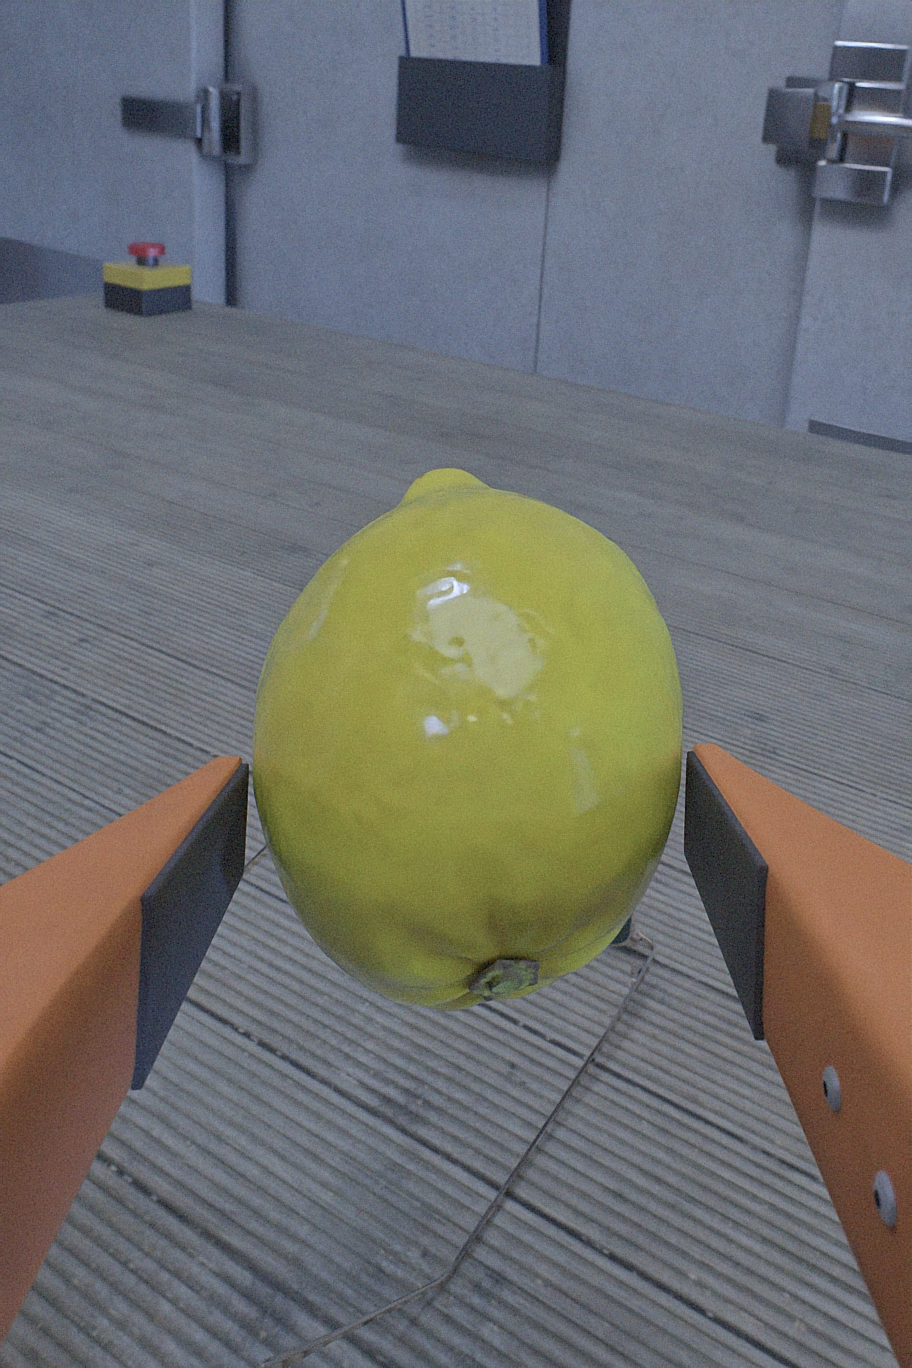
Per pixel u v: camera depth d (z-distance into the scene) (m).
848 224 1.018
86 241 1.597
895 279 1.006
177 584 0.513
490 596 0.128
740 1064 0.278
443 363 1.023
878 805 0.396
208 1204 0.229
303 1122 0.250
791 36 1.082
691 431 0.875
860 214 1.011
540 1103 0.261
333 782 0.116
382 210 1.392
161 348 0.969
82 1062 0.083
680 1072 0.274
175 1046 0.266
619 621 0.136
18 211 1.667
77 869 0.099
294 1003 0.283
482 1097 0.261
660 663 0.139
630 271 1.226
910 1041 0.075
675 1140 0.255
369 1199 0.234
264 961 0.295
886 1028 0.078
